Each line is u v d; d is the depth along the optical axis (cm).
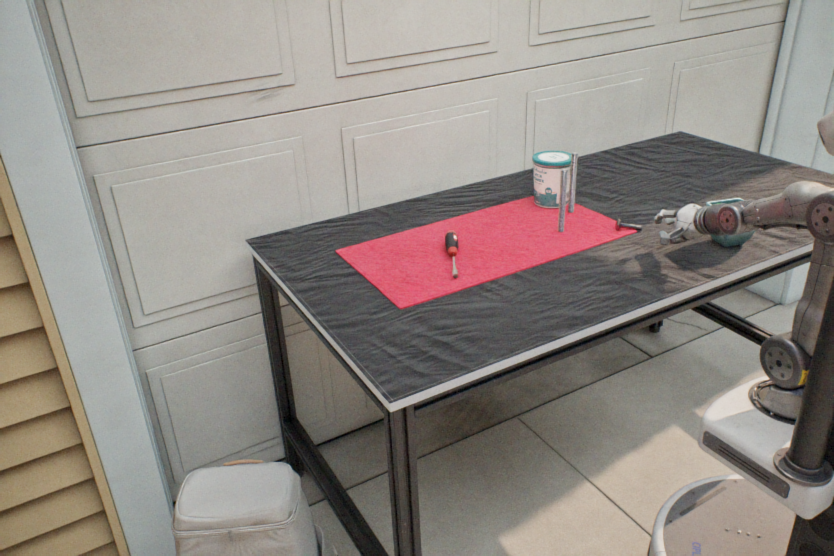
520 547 188.1
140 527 175.3
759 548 156.0
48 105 130.0
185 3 155.8
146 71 157.2
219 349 193.5
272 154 179.2
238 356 196.9
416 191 205.4
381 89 188.1
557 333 135.9
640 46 228.1
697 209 151.8
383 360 130.3
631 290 149.3
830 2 243.0
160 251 174.3
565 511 198.4
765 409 138.6
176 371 189.6
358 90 184.9
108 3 148.7
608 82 226.7
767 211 132.8
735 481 173.4
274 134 178.1
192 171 170.7
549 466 214.0
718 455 136.5
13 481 156.6
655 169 212.9
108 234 167.4
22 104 128.0
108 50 151.9
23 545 164.2
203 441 202.0
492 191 202.9
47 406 153.0
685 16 232.3
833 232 118.4
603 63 223.1
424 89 194.7
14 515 160.0
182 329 186.2
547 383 250.2
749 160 216.0
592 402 239.9
